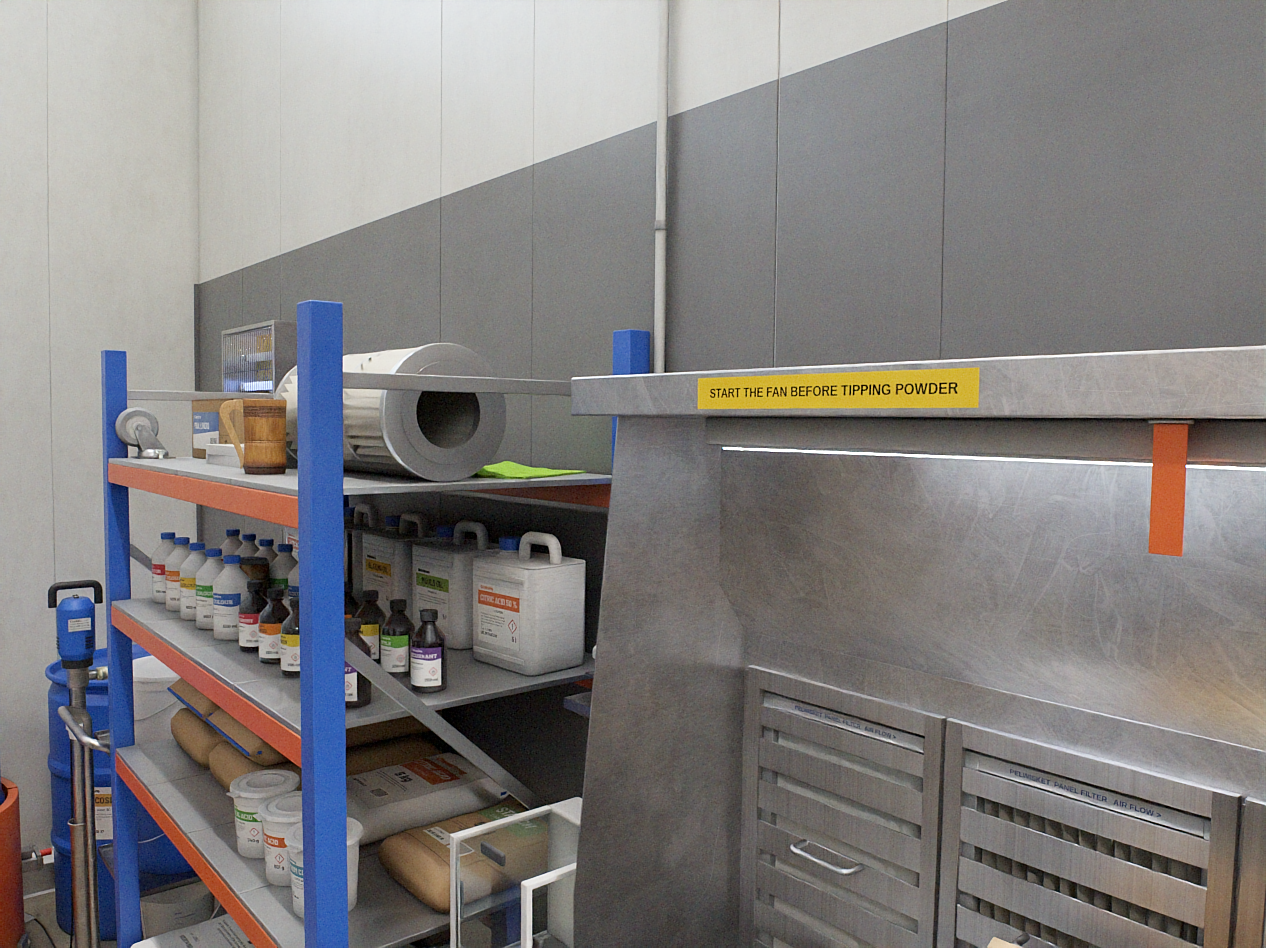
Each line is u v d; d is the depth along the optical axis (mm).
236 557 1981
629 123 1807
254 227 3394
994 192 1248
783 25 1513
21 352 3524
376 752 2182
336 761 1387
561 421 2000
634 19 1788
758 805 1456
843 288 1440
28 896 3572
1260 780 941
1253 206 1018
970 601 1118
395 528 2216
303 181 3036
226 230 3633
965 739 1181
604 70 1860
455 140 2302
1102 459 771
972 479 1112
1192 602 932
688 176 1689
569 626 1769
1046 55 1188
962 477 1122
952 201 1296
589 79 1897
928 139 1321
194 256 3906
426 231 2424
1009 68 1226
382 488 1469
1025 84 1211
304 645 1377
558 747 2042
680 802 1406
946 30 1294
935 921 1224
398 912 1613
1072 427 781
